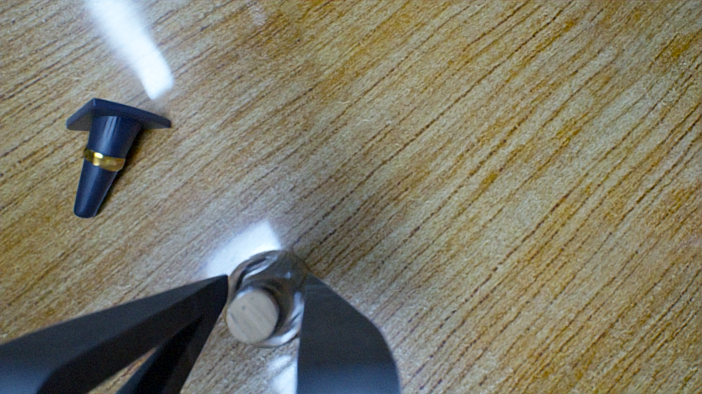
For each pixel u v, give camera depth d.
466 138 0.233
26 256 0.205
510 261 0.223
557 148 0.236
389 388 0.064
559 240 0.227
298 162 0.223
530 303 0.220
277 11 0.236
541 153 0.235
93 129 0.193
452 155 0.230
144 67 0.225
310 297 0.109
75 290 0.204
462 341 0.214
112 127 0.193
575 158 0.236
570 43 0.247
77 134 0.217
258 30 0.234
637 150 0.239
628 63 0.248
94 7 0.229
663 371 0.220
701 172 0.240
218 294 0.133
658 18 0.255
